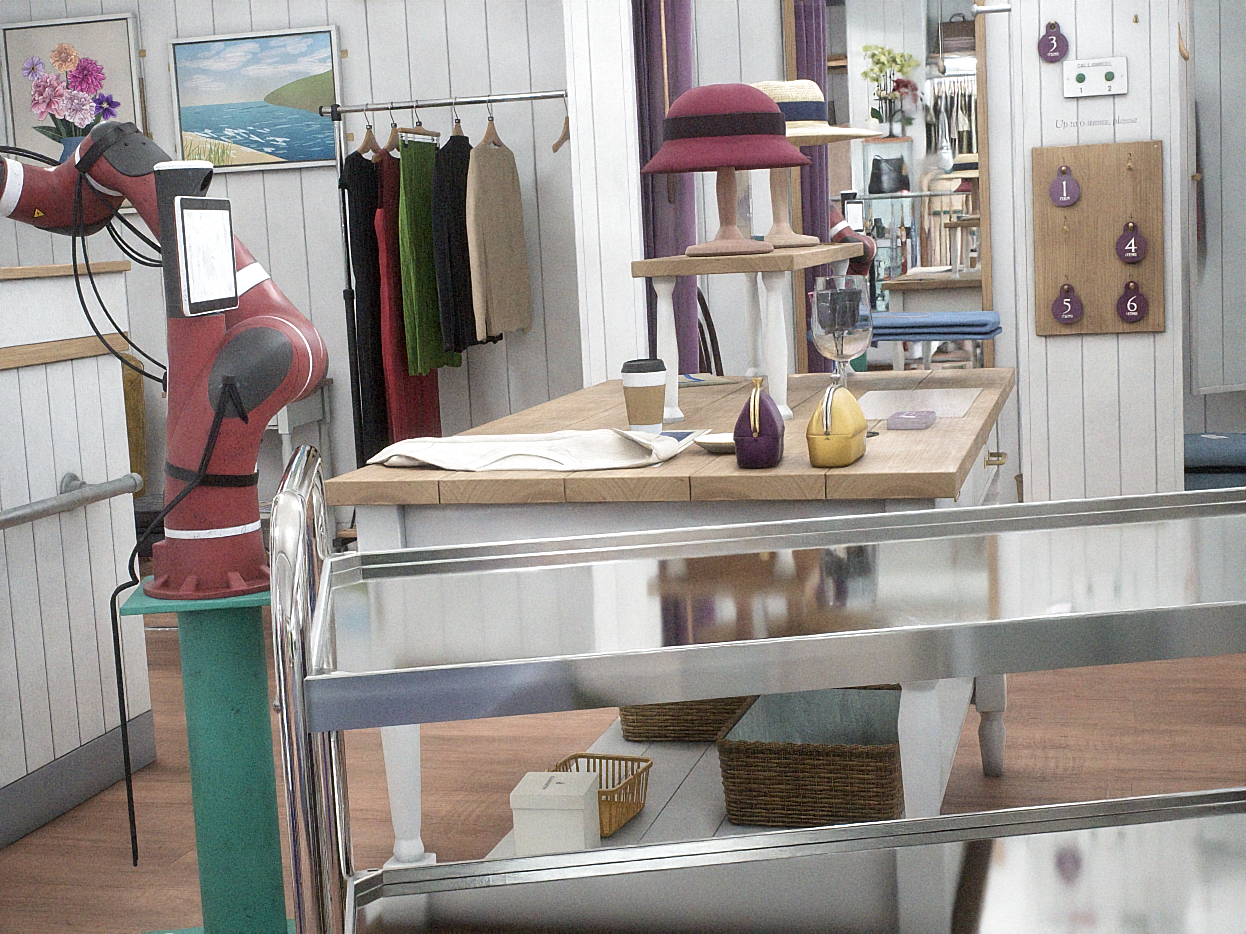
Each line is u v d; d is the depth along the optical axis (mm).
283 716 1246
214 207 2634
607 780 2839
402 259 5662
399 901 1722
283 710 1245
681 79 4666
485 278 5606
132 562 2568
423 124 6113
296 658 1239
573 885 1740
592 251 4695
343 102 6164
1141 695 4036
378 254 5872
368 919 1680
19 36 6410
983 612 1397
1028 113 4376
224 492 2583
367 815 3476
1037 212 4389
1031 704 4009
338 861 1745
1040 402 4462
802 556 1667
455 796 3566
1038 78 4359
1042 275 4406
